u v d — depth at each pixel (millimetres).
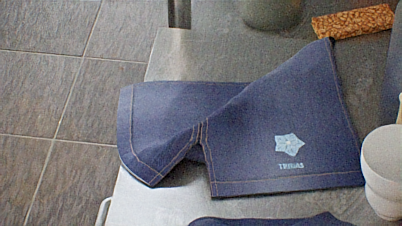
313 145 1039
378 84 1136
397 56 977
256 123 1063
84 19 2514
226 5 1348
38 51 2418
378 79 1143
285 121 1072
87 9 2545
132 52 2414
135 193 1010
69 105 2271
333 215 987
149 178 1016
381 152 979
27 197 2058
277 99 1094
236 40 1196
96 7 2552
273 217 985
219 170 1015
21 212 2027
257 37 1201
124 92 1128
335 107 1093
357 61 1167
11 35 2466
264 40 1196
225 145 1028
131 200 1003
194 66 1160
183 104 1103
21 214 2023
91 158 2143
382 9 1318
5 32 2475
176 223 980
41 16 2524
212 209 994
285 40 1196
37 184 2088
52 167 2123
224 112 1048
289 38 1293
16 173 2110
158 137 1062
